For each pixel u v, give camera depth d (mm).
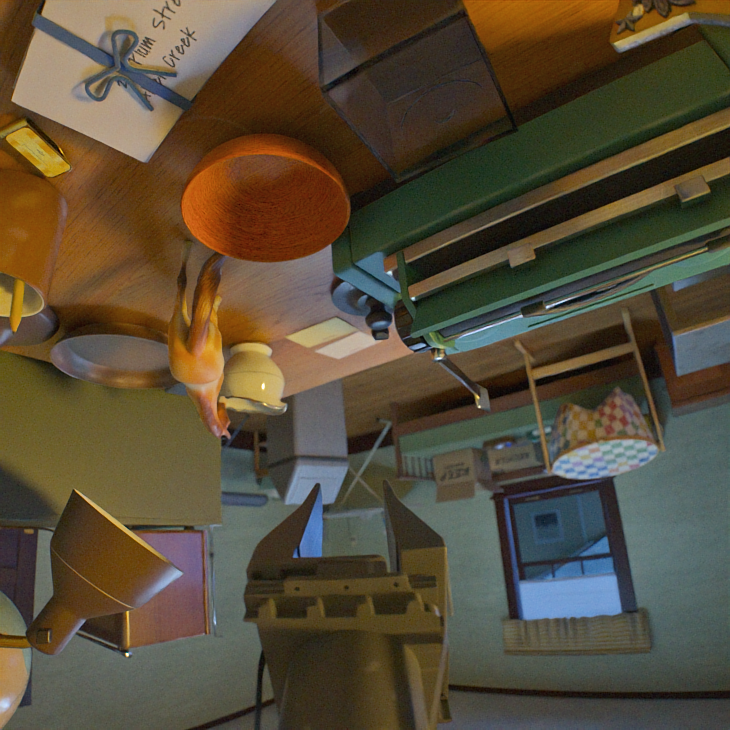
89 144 279
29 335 477
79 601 372
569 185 252
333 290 503
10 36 197
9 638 351
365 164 338
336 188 316
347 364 741
